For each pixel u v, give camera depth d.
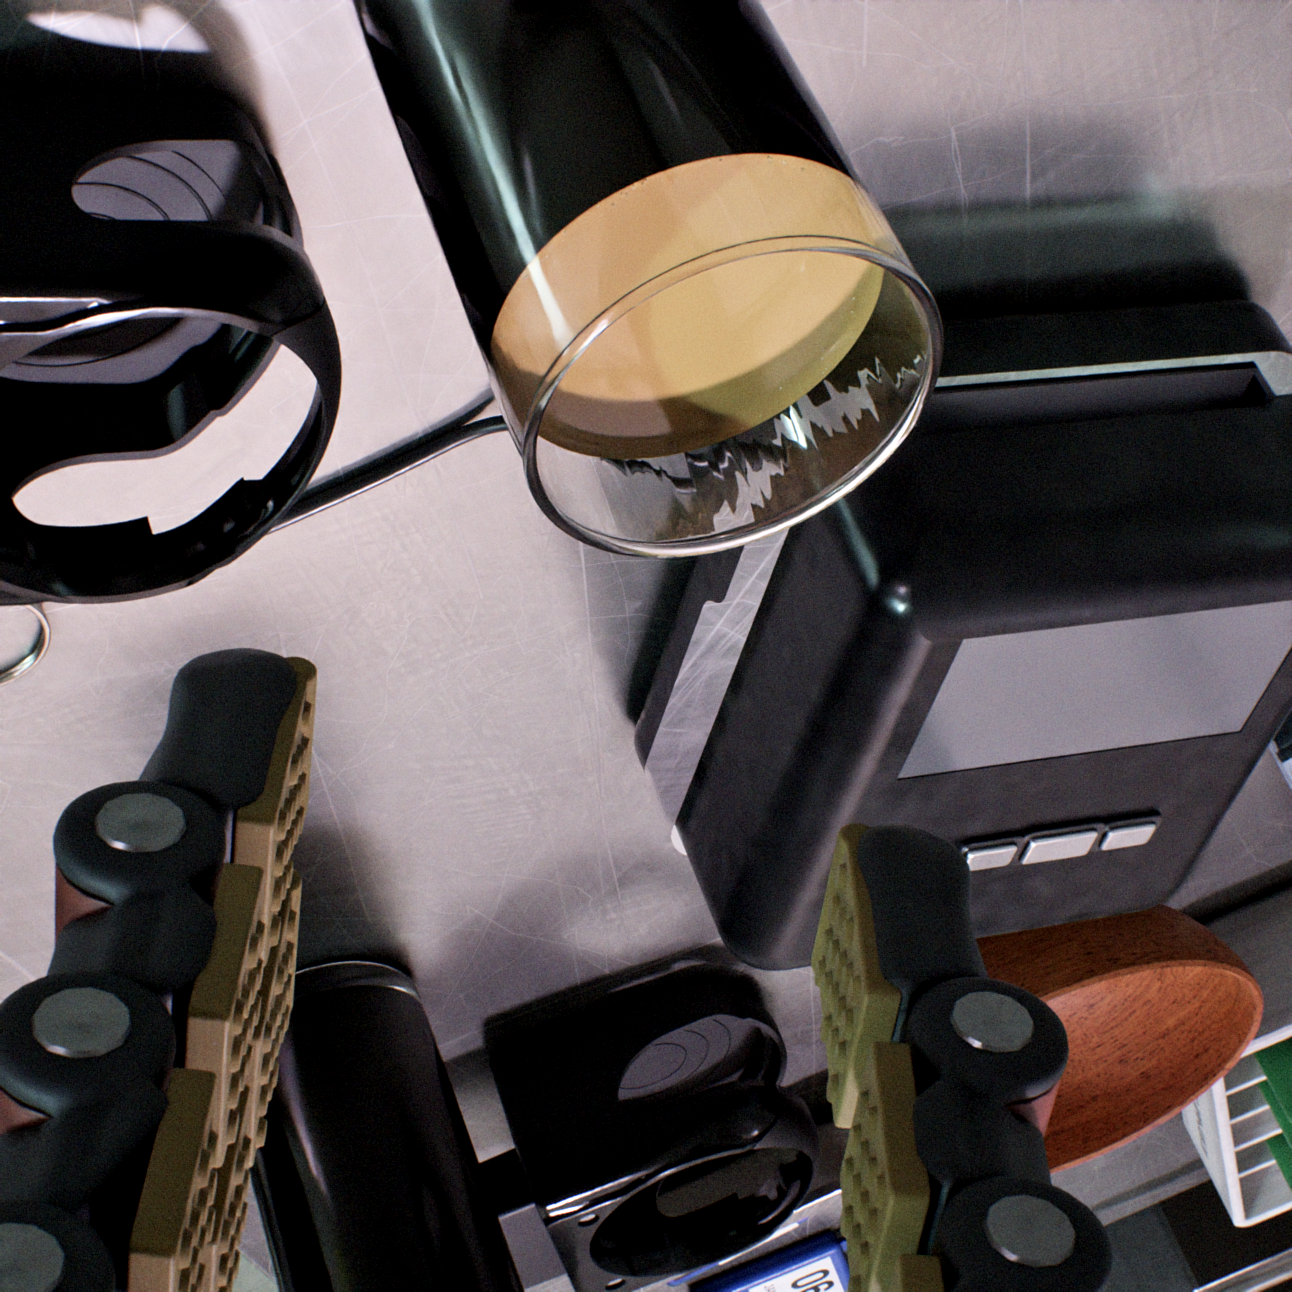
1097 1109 0.860
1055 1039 0.256
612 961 0.777
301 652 0.623
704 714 0.639
